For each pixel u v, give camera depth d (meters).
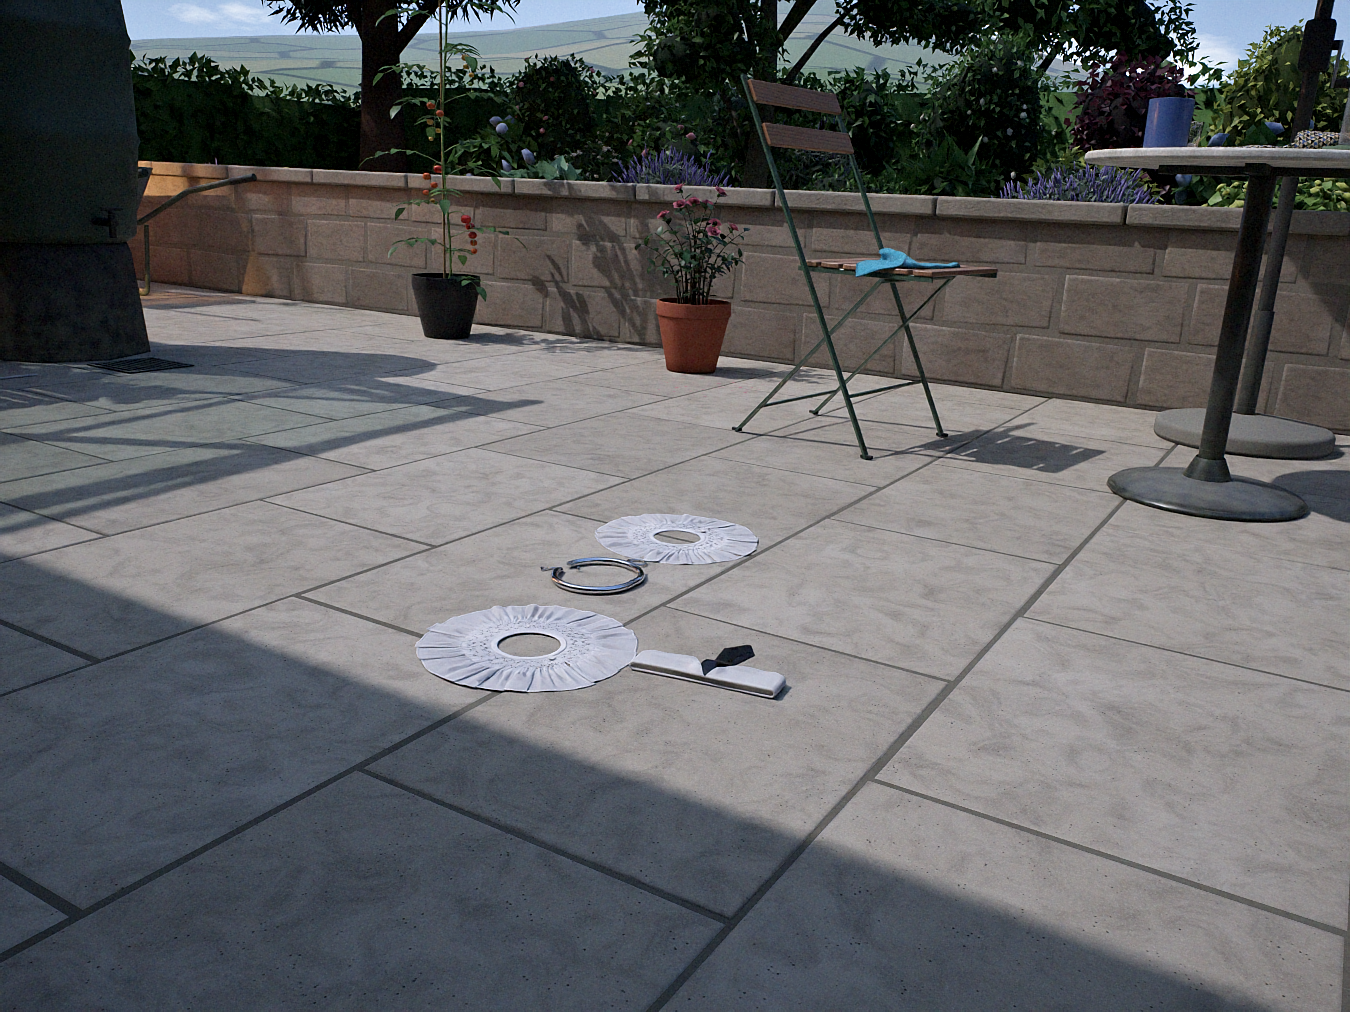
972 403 3.520
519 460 2.529
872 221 2.998
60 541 1.847
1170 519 2.284
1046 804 1.175
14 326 3.448
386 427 2.805
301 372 3.526
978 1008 0.872
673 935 0.939
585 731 1.282
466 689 1.379
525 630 1.558
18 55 3.216
